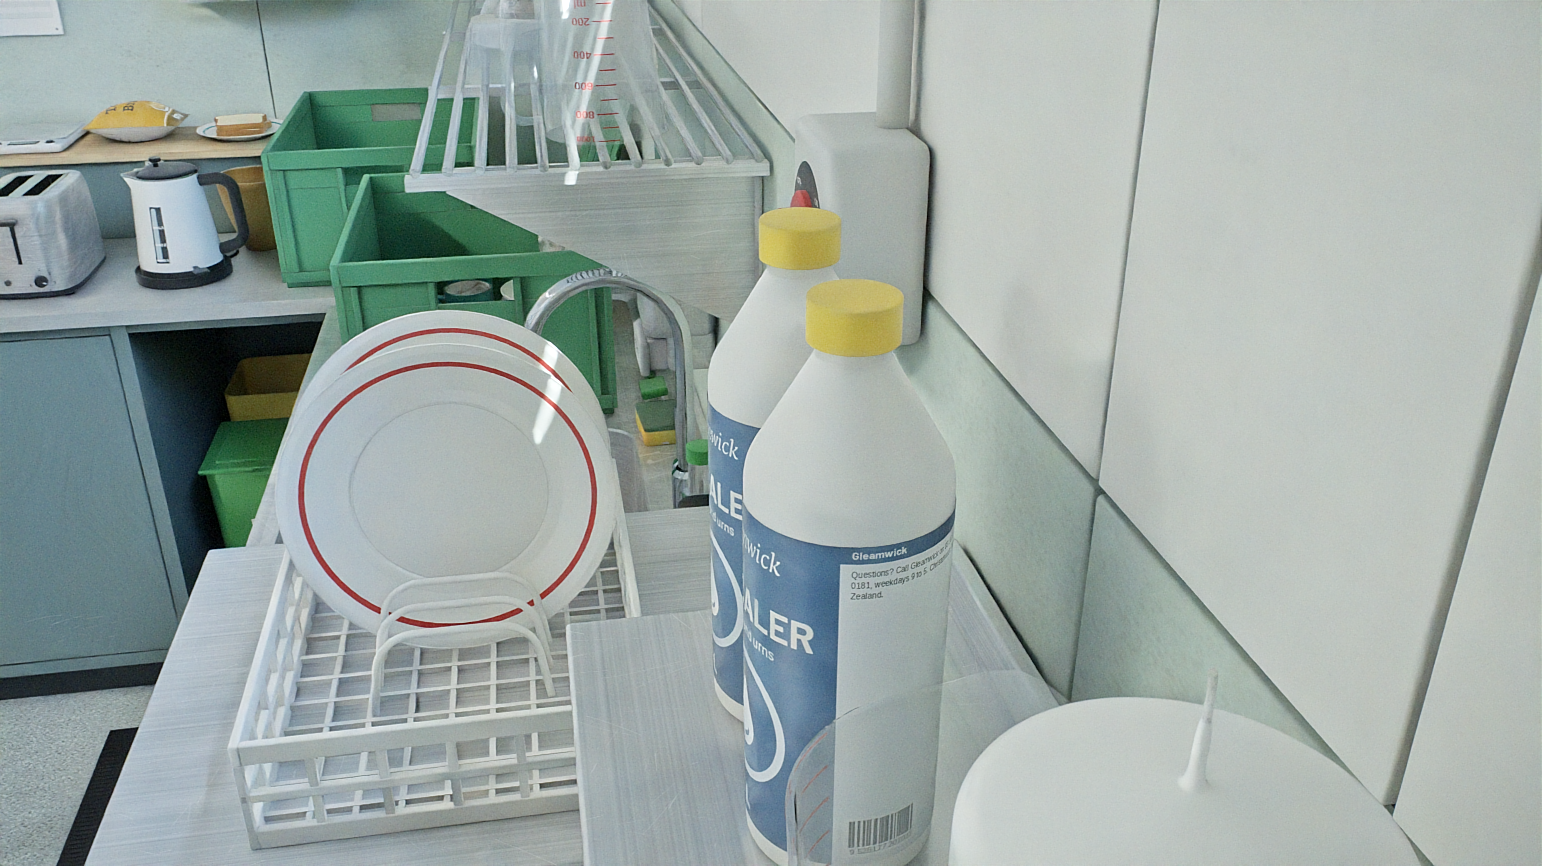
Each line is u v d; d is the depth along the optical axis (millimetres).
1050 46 549
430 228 2363
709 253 1303
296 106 2809
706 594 1125
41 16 2842
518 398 986
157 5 2880
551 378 974
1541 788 302
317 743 822
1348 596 371
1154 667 498
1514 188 296
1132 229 487
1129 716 242
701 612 707
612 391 2021
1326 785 225
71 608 2710
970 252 672
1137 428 496
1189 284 448
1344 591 373
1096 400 531
